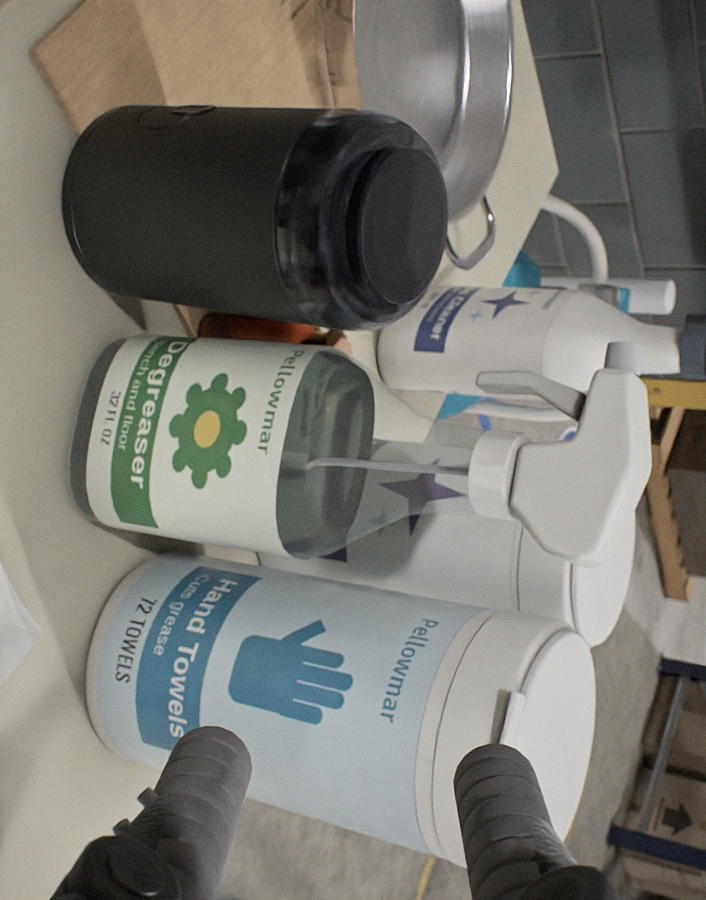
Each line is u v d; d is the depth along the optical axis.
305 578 0.563
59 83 0.509
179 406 0.510
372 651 0.498
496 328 0.752
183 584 0.567
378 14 0.734
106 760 0.591
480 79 0.847
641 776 5.800
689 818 5.573
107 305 0.557
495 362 0.747
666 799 5.675
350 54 0.656
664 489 5.283
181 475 0.503
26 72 0.497
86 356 0.548
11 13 0.487
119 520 0.534
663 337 0.725
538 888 0.138
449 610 0.514
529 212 1.016
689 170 2.594
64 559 0.549
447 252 0.791
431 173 0.470
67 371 0.538
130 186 0.493
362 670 0.494
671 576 5.773
